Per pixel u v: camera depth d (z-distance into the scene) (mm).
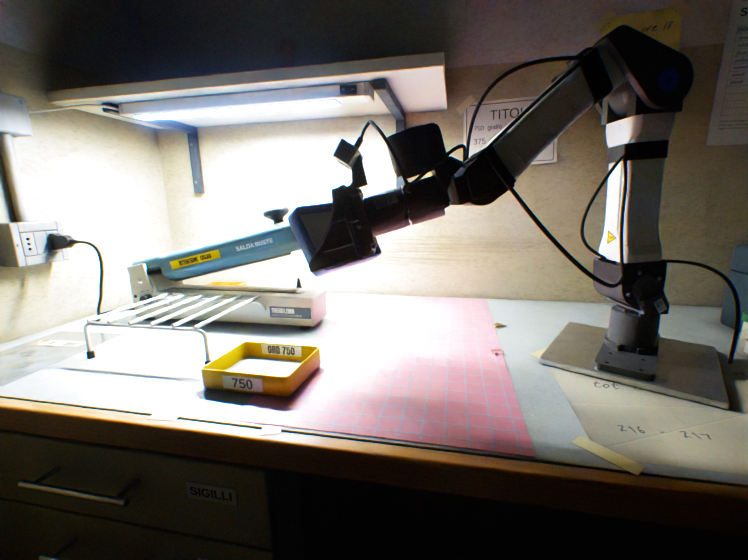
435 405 448
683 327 704
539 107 465
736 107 755
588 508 330
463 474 349
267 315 733
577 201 855
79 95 729
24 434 548
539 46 804
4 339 698
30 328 741
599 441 378
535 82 820
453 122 873
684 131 784
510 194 882
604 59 448
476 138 869
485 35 820
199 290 782
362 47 878
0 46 679
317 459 380
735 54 737
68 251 809
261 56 932
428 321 762
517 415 424
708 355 555
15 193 693
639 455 357
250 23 919
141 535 537
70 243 725
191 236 1088
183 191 1061
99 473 526
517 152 470
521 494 341
